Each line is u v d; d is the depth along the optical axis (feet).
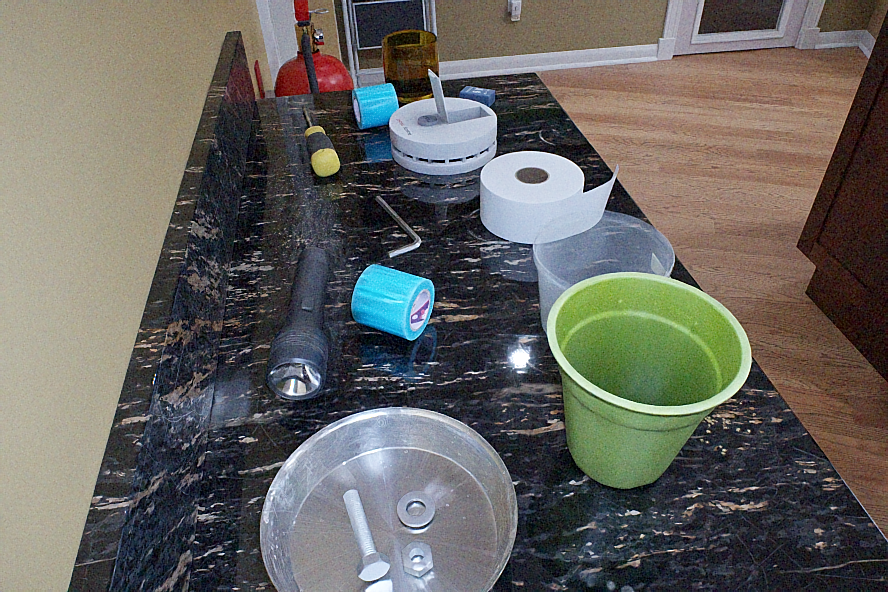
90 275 1.128
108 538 0.952
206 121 2.093
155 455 1.147
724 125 9.343
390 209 2.213
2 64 0.912
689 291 1.314
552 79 10.823
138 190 1.438
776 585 1.192
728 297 6.364
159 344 1.279
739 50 11.771
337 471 1.374
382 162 2.516
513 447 1.459
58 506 0.909
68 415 0.979
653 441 1.190
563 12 10.633
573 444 1.363
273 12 7.165
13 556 0.782
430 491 1.331
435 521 1.278
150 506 1.088
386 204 2.238
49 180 1.018
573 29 10.854
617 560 1.244
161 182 1.617
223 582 1.228
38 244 0.957
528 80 3.127
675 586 1.199
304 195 2.338
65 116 1.105
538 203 1.963
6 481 0.792
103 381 1.123
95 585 0.895
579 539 1.280
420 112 2.559
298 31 3.526
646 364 1.443
